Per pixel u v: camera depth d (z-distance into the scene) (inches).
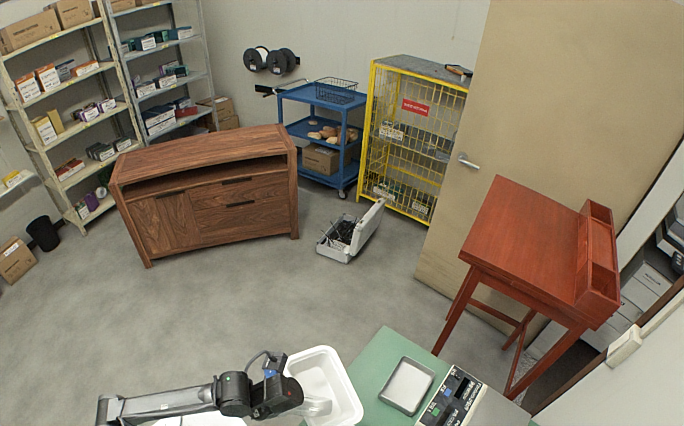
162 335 87.83
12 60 60.30
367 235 94.79
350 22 75.09
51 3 55.15
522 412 37.98
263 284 95.10
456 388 40.15
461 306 51.48
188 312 91.11
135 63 92.19
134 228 86.09
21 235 102.56
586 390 34.96
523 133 48.15
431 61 73.05
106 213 116.10
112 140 107.39
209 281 96.19
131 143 103.91
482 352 84.43
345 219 105.79
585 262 38.92
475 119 52.17
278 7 80.32
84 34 70.33
